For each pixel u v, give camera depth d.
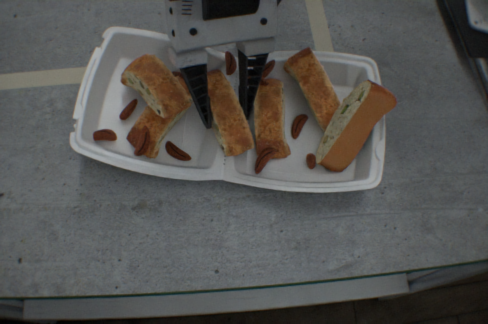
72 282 0.369
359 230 0.398
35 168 0.412
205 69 0.351
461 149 0.437
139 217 0.396
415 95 0.462
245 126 0.384
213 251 0.386
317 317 1.112
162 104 0.361
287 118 0.433
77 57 0.467
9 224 0.388
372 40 0.491
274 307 0.900
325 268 0.383
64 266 0.374
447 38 0.499
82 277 0.371
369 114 0.365
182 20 0.311
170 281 0.374
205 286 0.373
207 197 0.406
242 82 0.383
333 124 0.387
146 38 0.424
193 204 0.403
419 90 0.465
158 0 0.505
